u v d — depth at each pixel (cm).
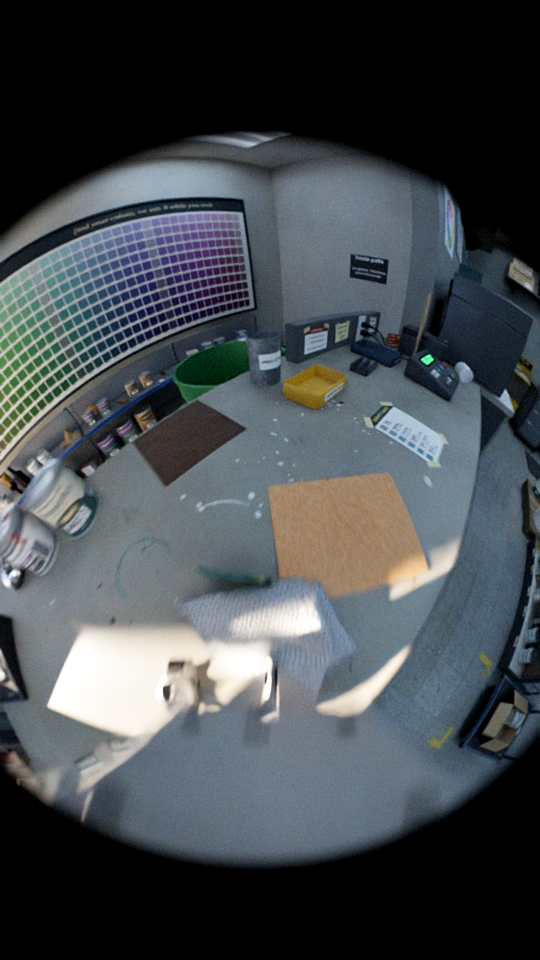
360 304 148.4
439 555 25.1
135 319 123.3
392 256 82.2
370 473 34.1
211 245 104.6
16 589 26.0
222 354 117.6
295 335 49.9
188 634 23.8
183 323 155.5
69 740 11.1
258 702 7.4
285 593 23.5
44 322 68.9
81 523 31.2
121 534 32.4
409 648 19.4
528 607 56.5
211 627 22.3
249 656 15.3
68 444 130.5
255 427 42.5
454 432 38.5
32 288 40.4
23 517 24.4
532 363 86.3
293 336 50.6
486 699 42.7
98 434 161.7
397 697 68.2
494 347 39.9
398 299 116.3
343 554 27.2
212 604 24.1
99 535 32.7
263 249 133.5
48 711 13.6
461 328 48.3
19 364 73.0
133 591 27.1
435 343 49.5
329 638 20.2
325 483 33.4
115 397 153.8
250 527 31.1
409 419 41.2
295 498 32.5
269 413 44.7
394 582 24.5
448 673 66.4
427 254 28.0
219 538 30.6
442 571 23.8
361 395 46.8
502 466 134.9
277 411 44.9
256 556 28.7
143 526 32.8
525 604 60.7
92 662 20.9
